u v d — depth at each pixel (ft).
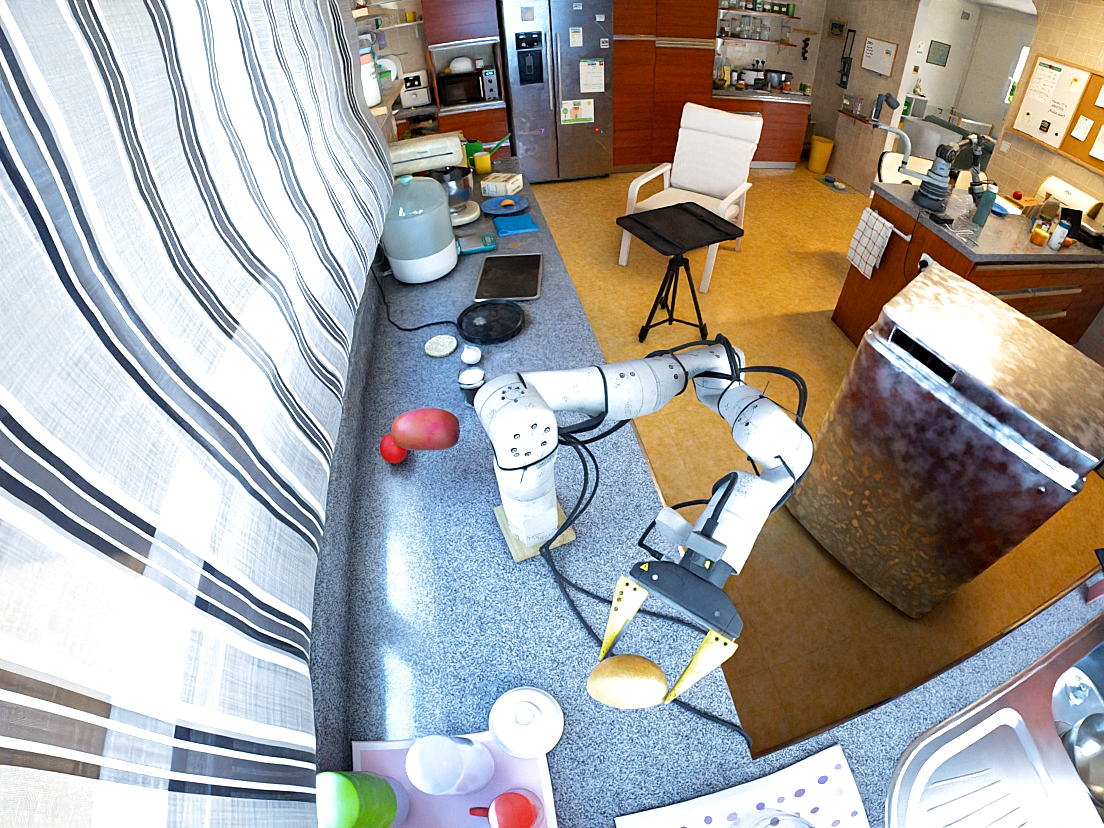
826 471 4.947
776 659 4.661
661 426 7.086
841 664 4.504
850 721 1.939
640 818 1.748
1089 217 5.814
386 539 2.869
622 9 10.541
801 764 1.822
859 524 4.733
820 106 14.297
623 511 2.934
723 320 8.803
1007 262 5.266
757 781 1.802
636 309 9.135
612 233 11.418
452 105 12.223
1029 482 2.872
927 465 3.696
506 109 13.325
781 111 13.262
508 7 9.809
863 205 12.971
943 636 4.484
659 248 6.567
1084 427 2.615
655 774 1.902
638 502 2.972
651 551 1.808
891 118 11.352
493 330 4.166
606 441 3.321
